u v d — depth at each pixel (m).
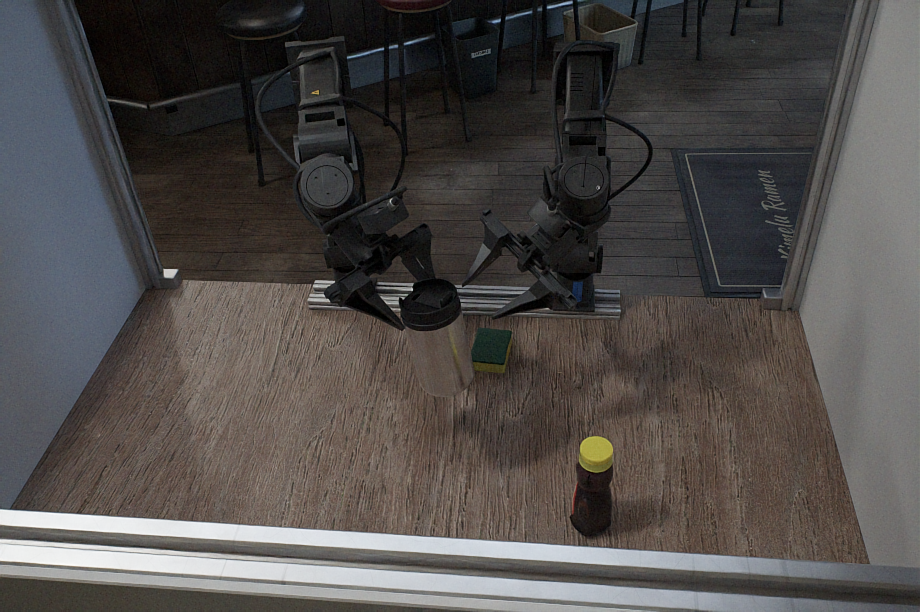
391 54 3.864
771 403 1.328
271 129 3.611
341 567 0.383
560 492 1.217
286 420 1.344
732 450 1.261
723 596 0.365
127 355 1.474
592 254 2.858
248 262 2.905
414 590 0.373
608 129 3.491
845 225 1.255
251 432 1.328
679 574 0.375
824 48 3.981
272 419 1.347
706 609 0.361
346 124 1.113
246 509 1.217
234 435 1.325
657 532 1.160
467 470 1.254
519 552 0.385
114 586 0.383
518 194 3.153
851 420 1.199
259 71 3.627
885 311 1.087
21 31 1.223
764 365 1.392
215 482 1.256
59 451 1.315
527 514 1.191
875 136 1.145
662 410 1.327
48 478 1.275
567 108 1.224
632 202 3.082
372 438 1.308
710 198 3.069
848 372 1.219
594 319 1.494
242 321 1.530
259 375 1.423
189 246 2.990
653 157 3.311
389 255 1.084
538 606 0.365
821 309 1.357
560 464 1.255
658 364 1.403
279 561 0.395
